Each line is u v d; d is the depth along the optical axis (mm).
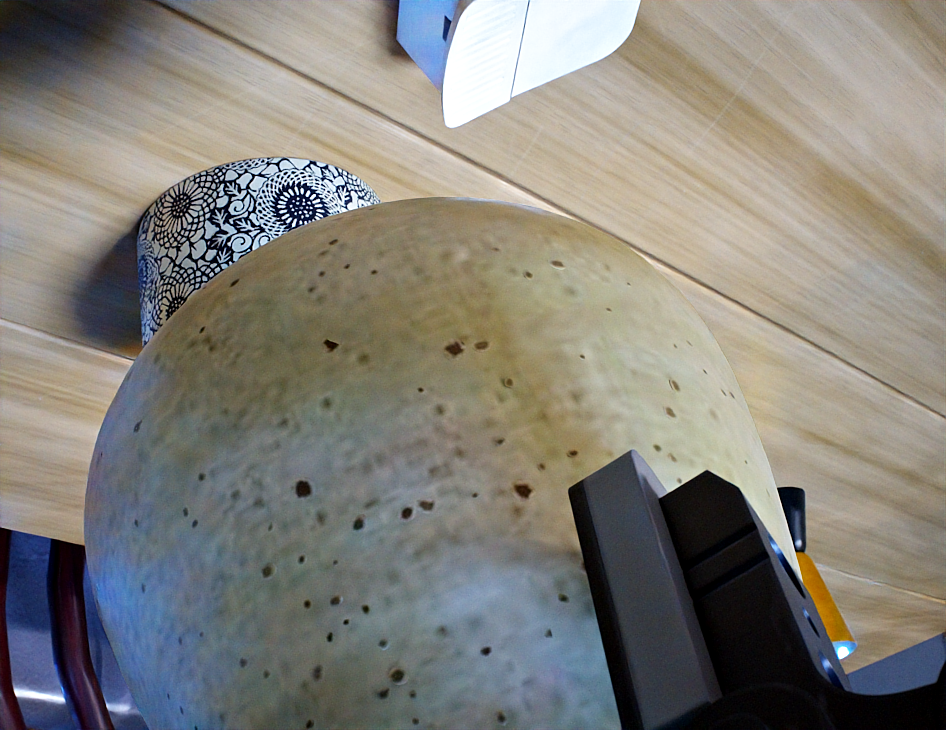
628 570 108
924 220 475
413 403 142
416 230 159
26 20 319
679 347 161
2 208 378
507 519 134
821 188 446
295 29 341
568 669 125
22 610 892
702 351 166
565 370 147
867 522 742
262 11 333
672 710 93
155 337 167
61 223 390
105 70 340
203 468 148
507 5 309
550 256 160
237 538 142
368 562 133
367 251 157
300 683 131
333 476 140
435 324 149
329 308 152
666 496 120
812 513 712
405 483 137
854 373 574
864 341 549
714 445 152
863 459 660
